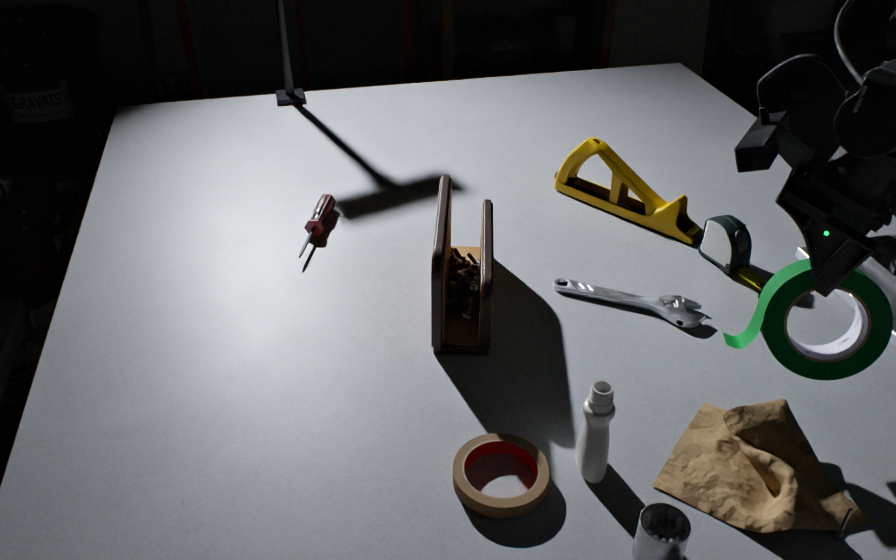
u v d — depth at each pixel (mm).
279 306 1056
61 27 3115
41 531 755
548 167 1403
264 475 813
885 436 860
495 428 869
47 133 2915
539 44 3368
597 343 992
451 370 949
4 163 3147
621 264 1143
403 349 982
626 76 1787
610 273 1123
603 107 1635
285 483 804
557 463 827
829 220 741
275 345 988
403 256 1159
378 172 1386
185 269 1130
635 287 1094
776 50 4097
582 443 794
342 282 1103
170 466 823
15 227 1696
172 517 769
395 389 921
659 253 1167
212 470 819
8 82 2776
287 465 824
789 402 904
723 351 980
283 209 1275
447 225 973
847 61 744
